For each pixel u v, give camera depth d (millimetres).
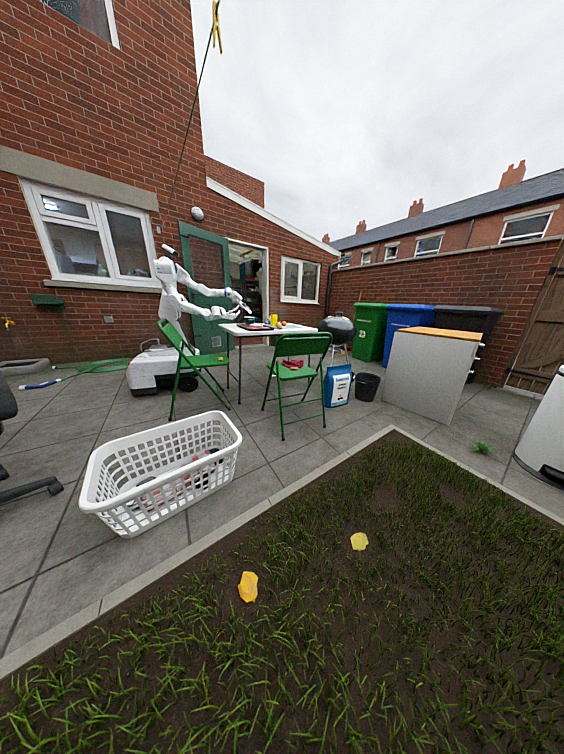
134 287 2703
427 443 1425
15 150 1921
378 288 3768
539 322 2286
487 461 1285
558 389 1126
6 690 461
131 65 2178
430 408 1736
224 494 962
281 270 4031
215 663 511
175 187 2684
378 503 958
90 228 2386
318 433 1463
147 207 2574
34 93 1898
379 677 506
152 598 614
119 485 975
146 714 425
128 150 2345
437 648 554
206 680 463
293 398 1983
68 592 620
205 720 441
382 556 754
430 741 411
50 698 439
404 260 3274
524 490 1085
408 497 998
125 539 762
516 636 560
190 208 2844
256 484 1025
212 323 3290
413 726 448
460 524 885
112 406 1652
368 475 1116
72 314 2473
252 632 542
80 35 1948
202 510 883
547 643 544
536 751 430
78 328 2540
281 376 1362
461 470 1095
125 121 2268
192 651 527
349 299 4388
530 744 422
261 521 822
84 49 1983
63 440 1245
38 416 1465
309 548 765
